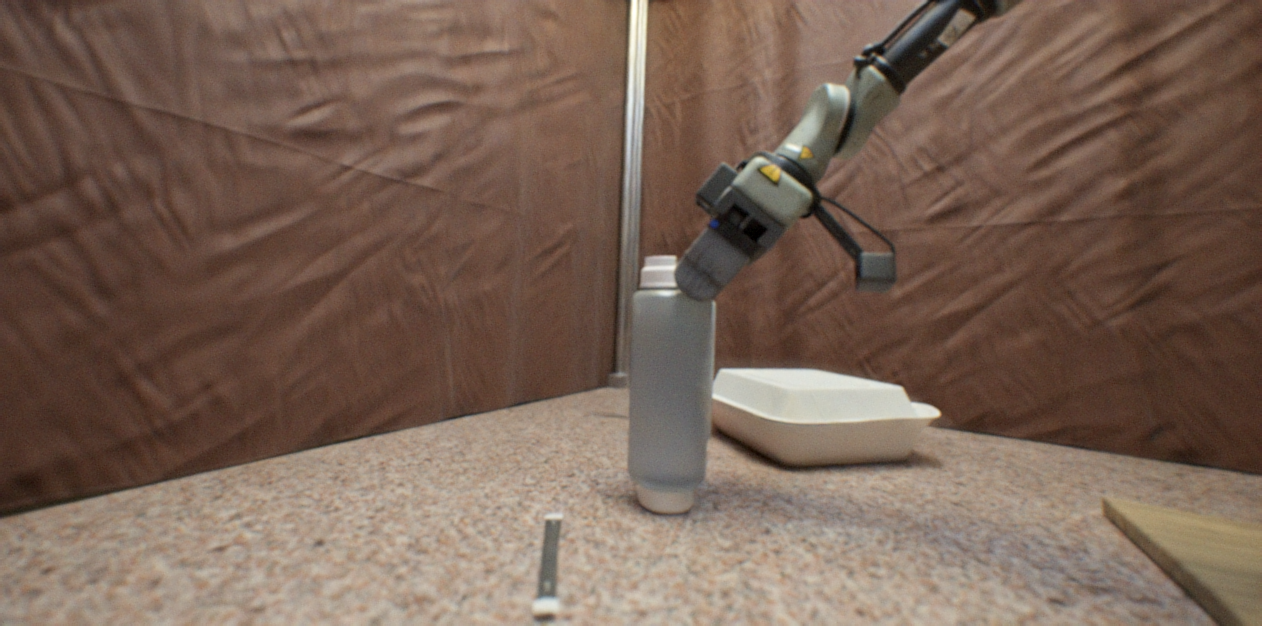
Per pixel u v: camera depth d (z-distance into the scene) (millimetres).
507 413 670
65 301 348
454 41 627
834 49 817
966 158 705
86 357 355
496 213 696
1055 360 632
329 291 496
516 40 729
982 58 703
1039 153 656
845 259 782
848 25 809
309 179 475
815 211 357
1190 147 585
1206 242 572
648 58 1026
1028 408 639
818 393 486
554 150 822
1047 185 650
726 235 335
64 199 348
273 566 265
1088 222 623
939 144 720
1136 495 444
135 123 375
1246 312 548
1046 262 643
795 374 606
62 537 293
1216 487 480
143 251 376
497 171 698
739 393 555
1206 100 580
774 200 327
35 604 231
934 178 718
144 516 321
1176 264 585
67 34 350
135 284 373
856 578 274
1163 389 581
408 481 396
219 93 414
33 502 337
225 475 396
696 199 380
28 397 335
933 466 497
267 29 444
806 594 256
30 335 335
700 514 353
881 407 498
